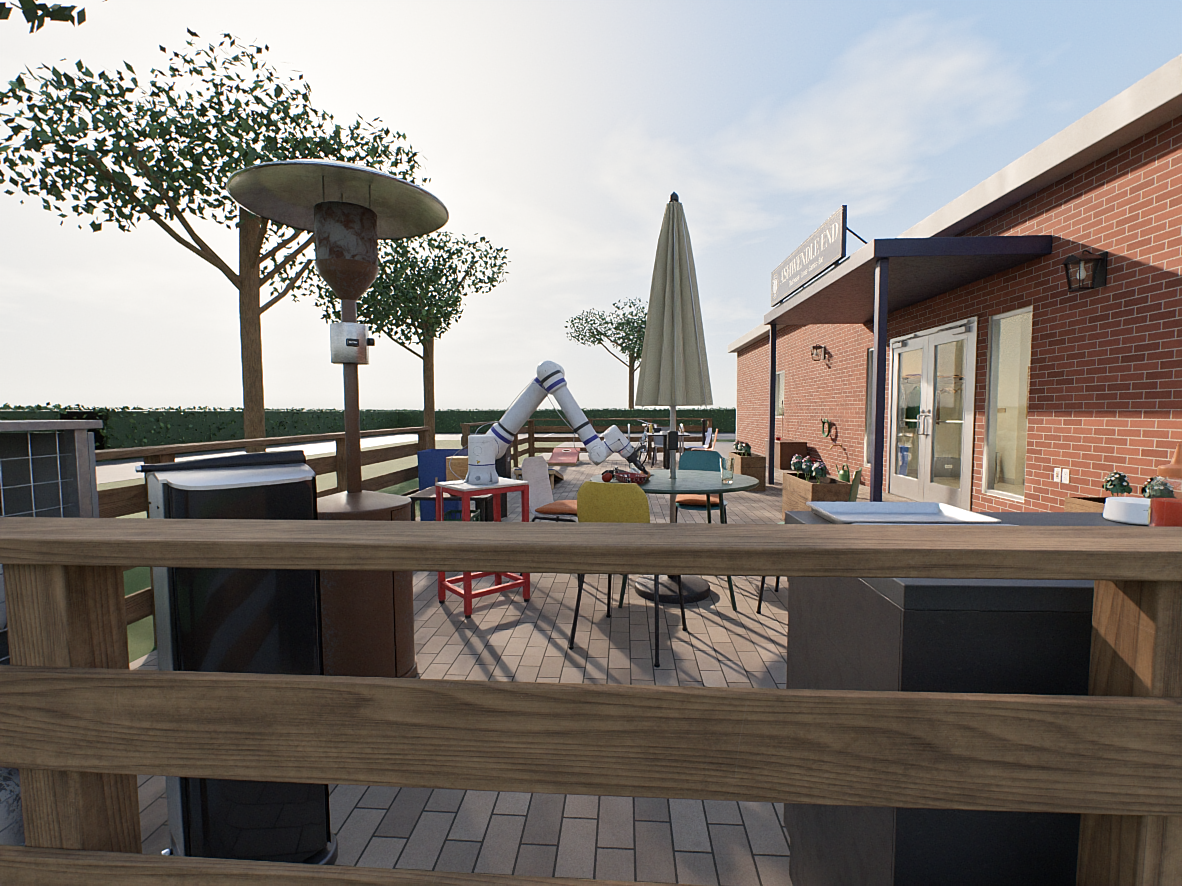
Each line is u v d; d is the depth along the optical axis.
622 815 1.555
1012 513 1.328
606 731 0.663
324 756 0.690
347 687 0.682
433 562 0.659
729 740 0.654
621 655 2.583
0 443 1.328
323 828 1.368
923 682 0.797
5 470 1.331
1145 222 3.823
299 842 1.322
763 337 14.411
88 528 0.754
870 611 0.901
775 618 3.032
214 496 1.167
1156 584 0.632
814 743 0.647
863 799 0.647
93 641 0.762
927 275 5.432
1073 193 4.443
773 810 1.570
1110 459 4.111
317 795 1.354
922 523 1.124
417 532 0.721
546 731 0.668
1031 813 0.799
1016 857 0.805
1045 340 4.751
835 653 1.050
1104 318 4.159
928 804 0.643
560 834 1.486
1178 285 3.594
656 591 2.512
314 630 1.335
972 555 0.616
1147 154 3.803
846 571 0.627
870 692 0.652
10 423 1.132
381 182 2.179
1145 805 0.626
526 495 3.278
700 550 0.636
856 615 0.955
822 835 1.116
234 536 0.702
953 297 6.089
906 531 0.710
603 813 1.563
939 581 0.804
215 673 0.708
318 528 0.749
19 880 0.731
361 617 2.140
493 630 2.887
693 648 2.655
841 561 0.626
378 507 2.168
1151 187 3.776
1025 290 4.988
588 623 2.977
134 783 0.824
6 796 1.193
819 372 10.301
